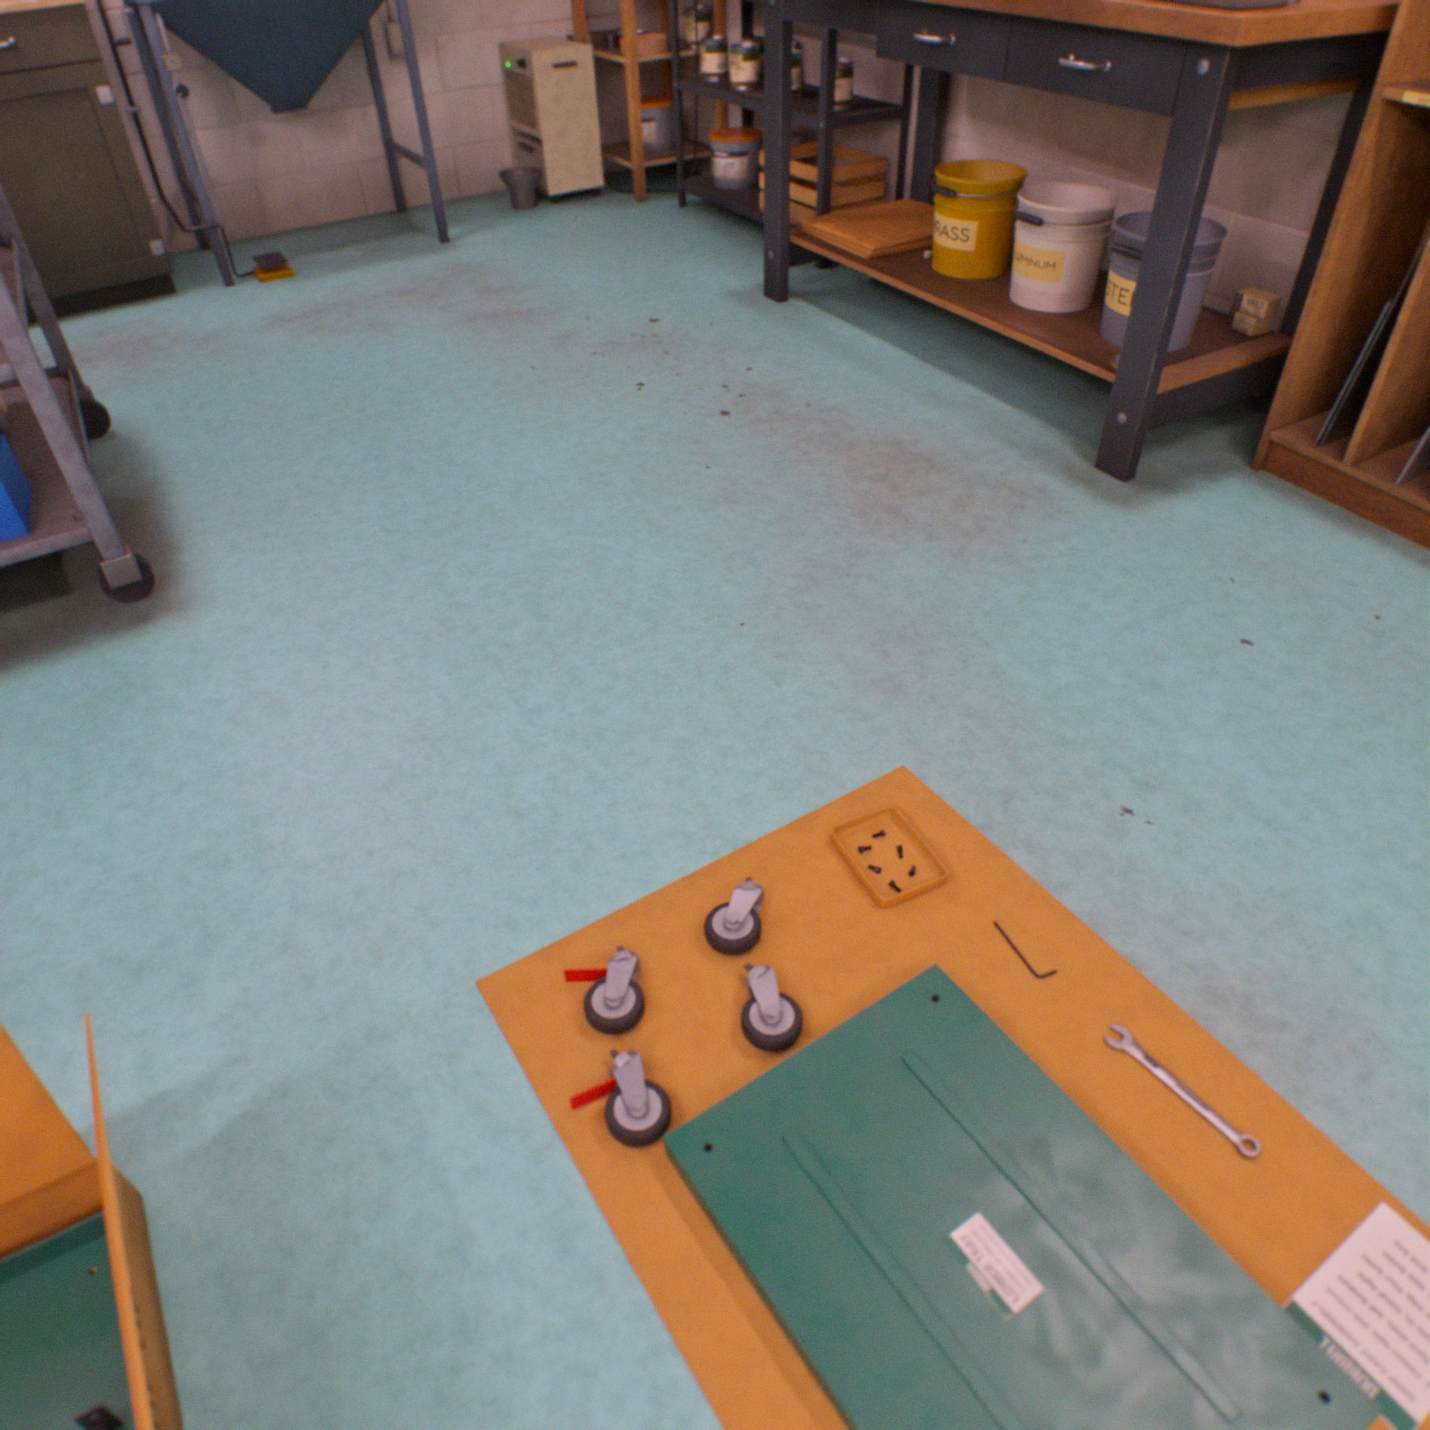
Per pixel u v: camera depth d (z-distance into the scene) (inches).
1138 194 104.35
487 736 65.79
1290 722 64.44
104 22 131.08
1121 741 63.61
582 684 69.53
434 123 160.16
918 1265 39.00
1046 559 79.60
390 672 71.21
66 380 97.91
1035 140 113.03
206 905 55.82
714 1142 43.07
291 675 71.31
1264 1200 41.79
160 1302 40.15
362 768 63.86
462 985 51.46
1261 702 66.00
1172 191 74.35
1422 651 69.54
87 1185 41.28
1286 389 84.52
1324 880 54.71
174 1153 44.98
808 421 99.44
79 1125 46.06
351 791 62.32
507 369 111.79
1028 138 113.76
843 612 74.98
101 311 132.84
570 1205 42.89
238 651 73.68
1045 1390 35.55
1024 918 53.36
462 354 115.64
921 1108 43.92
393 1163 44.47
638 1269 40.69
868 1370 36.28
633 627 74.35
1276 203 92.20
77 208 124.17
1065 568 78.56
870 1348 36.84
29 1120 38.47
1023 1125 43.16
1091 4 72.20
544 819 60.07
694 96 168.73
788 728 65.50
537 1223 42.35
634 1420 36.75
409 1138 45.34
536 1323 39.38
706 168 173.57
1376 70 76.88
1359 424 79.89
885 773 62.12
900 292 126.92
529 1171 44.07
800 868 56.45
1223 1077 46.10
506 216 159.45
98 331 126.92
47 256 125.34
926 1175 41.68
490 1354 38.56
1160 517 83.98
